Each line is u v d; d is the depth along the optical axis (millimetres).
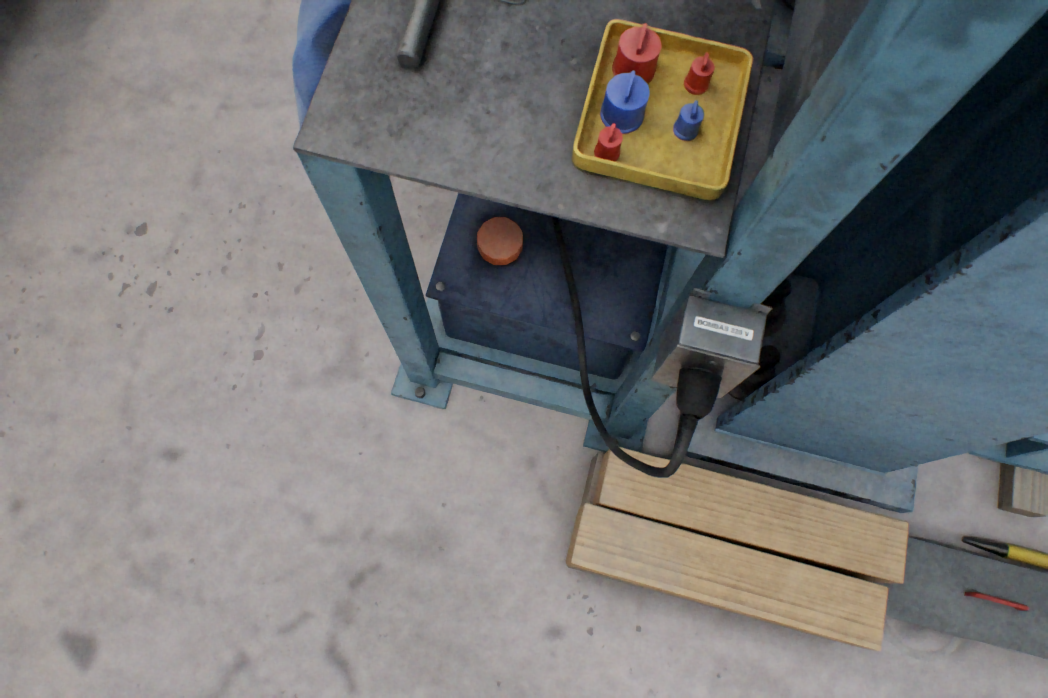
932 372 785
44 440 1260
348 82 592
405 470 1258
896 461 1145
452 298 1023
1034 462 1231
